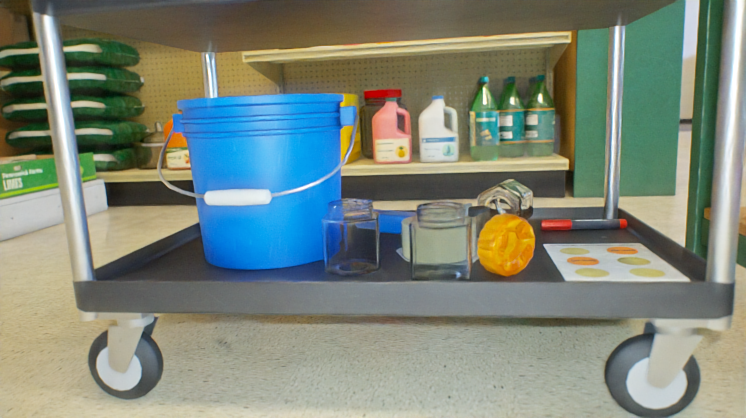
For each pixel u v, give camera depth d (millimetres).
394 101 2170
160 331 960
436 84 2494
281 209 749
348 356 829
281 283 632
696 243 1031
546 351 816
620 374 619
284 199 747
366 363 803
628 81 1990
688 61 6407
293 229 761
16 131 2357
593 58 1993
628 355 616
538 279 670
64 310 1090
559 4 687
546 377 739
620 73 929
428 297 610
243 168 731
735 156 540
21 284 1281
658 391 614
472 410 667
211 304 650
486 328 909
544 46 2254
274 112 720
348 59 2529
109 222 2020
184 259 840
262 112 716
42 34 620
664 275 660
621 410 653
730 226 553
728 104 536
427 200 2186
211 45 930
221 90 2642
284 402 705
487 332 893
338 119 809
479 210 867
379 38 937
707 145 997
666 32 1943
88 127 2302
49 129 2320
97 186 2241
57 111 636
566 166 2034
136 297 663
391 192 2200
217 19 684
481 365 781
